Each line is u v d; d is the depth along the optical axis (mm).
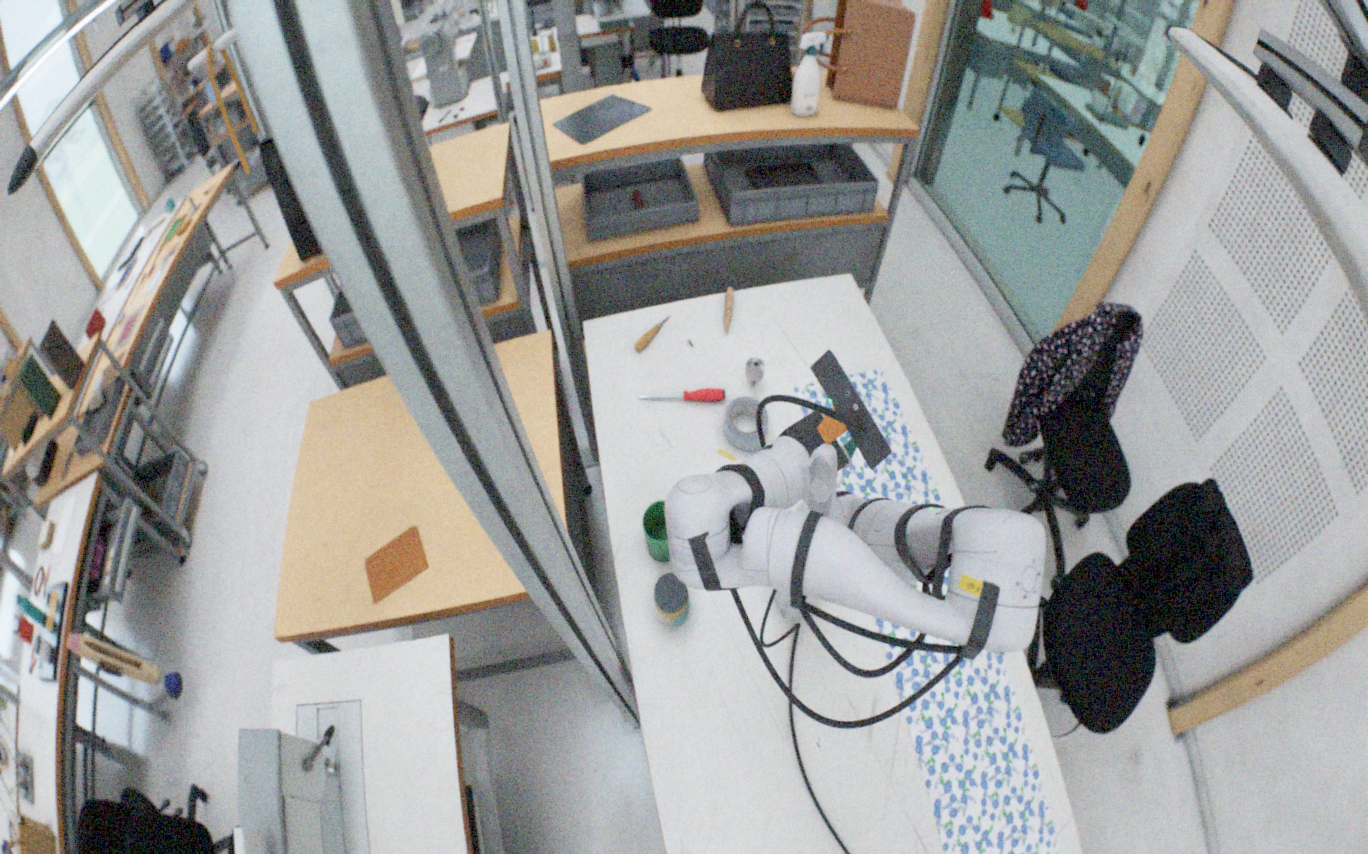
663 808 842
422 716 880
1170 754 1370
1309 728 664
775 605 1042
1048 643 1143
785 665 980
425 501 1145
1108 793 1354
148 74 3559
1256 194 855
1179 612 955
